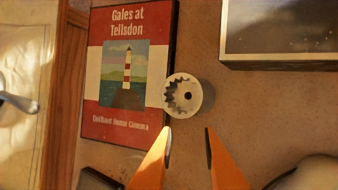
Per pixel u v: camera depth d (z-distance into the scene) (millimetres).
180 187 268
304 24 161
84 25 426
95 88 310
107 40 302
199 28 261
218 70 251
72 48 419
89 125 313
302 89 216
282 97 223
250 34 177
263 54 172
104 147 318
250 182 234
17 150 403
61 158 430
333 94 205
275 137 225
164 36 265
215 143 149
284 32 166
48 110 373
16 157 404
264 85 230
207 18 257
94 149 326
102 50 306
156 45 270
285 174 199
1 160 424
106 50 303
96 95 309
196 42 262
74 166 343
